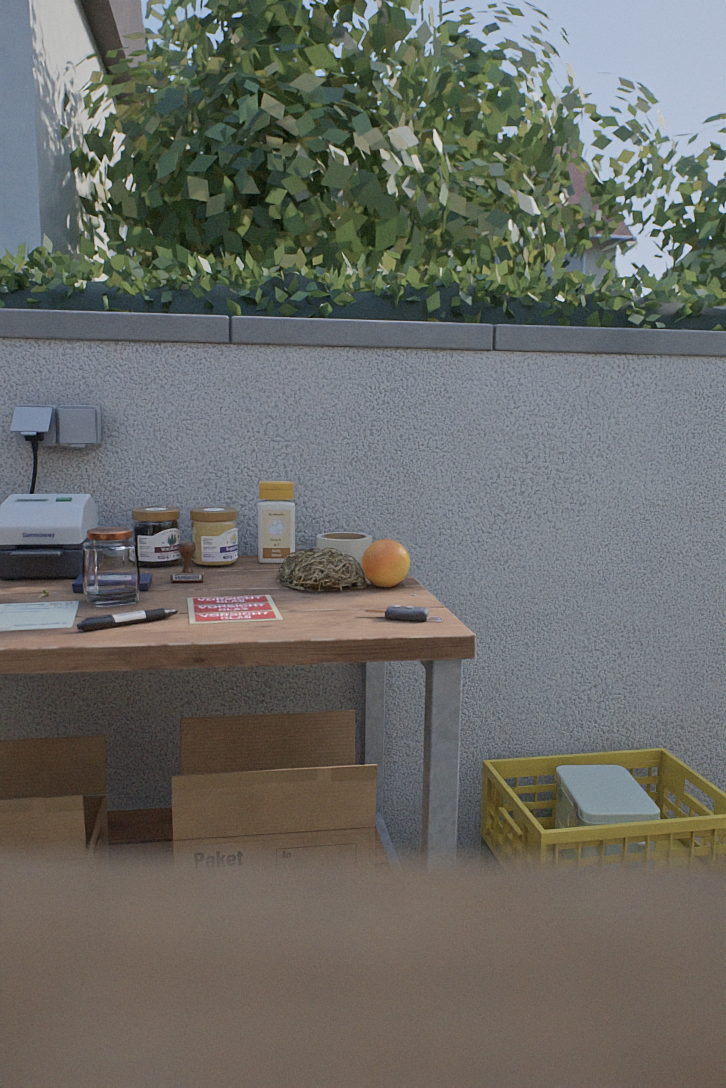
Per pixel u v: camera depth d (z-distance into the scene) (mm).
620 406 1679
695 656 1797
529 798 1790
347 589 1300
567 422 1667
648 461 1708
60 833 1181
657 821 1451
